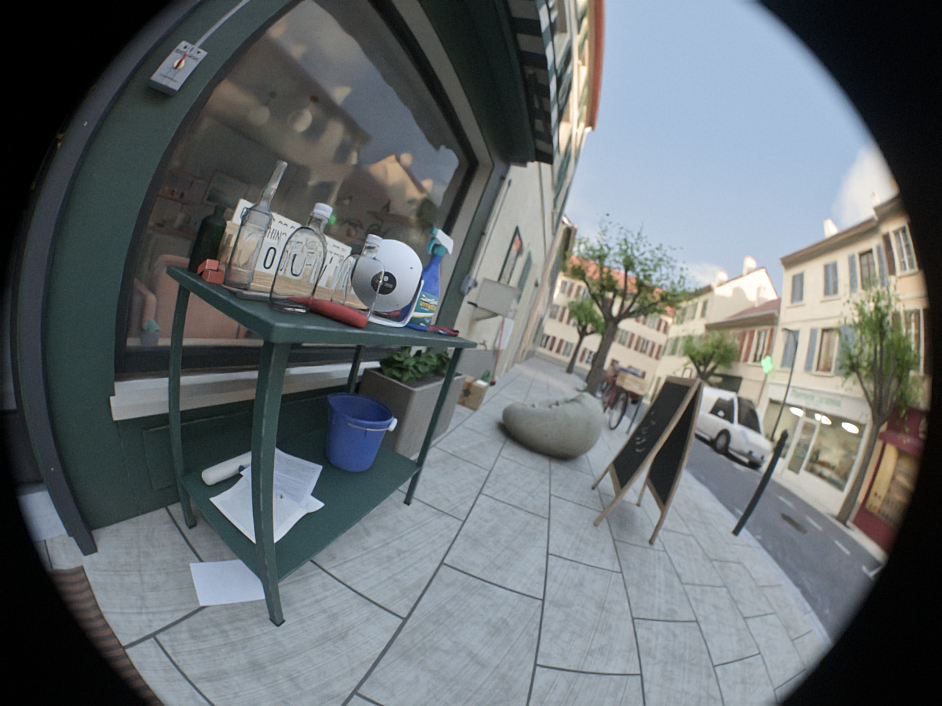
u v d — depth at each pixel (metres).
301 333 0.294
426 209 2.573
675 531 1.416
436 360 1.768
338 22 0.653
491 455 2.007
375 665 0.402
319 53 0.922
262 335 0.259
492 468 1.809
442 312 2.232
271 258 0.471
